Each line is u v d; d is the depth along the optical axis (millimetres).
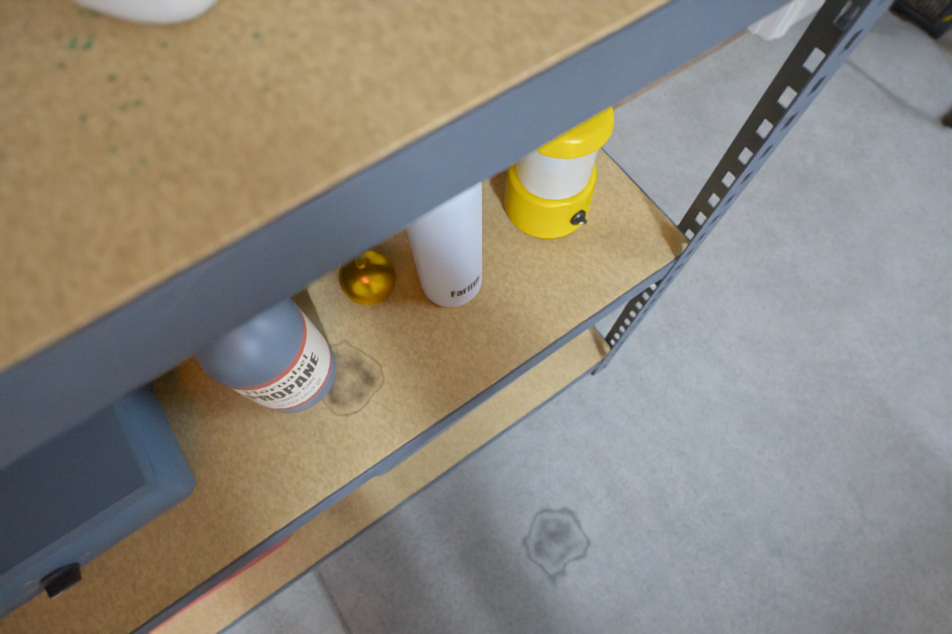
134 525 507
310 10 200
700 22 222
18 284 158
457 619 963
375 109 181
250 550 525
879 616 957
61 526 438
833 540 1004
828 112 1386
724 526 1016
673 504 1032
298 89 185
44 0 204
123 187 171
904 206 1276
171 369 596
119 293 157
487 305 619
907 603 964
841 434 1077
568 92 205
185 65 190
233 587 898
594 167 603
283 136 178
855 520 1017
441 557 1002
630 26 196
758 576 983
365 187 178
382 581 988
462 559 1001
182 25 198
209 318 184
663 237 650
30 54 193
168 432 546
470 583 985
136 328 165
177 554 524
